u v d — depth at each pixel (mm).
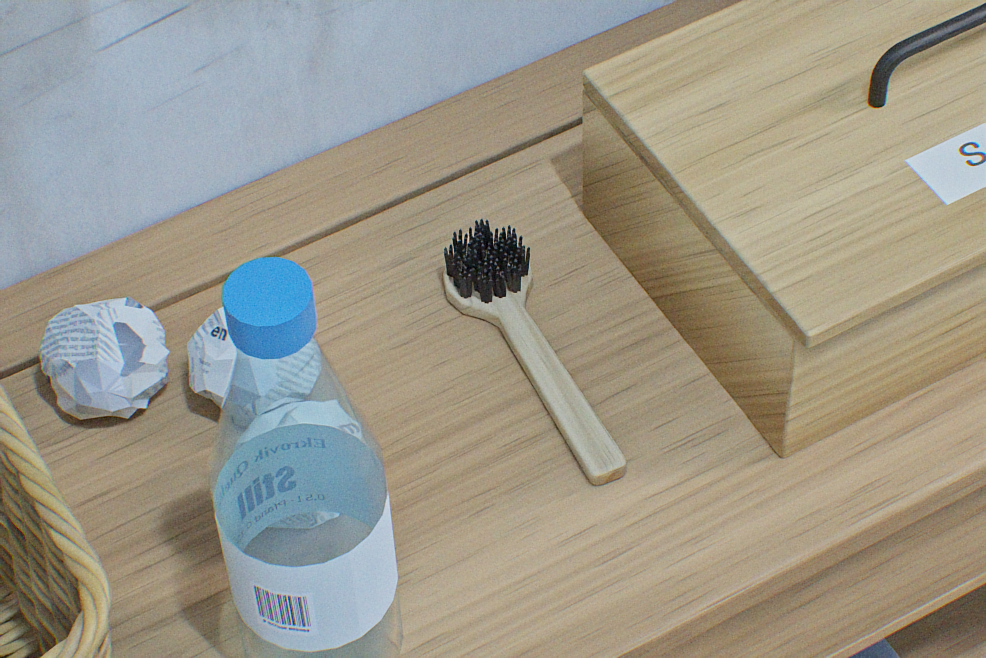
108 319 1032
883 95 1031
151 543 1020
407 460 1044
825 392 1015
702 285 1035
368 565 900
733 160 1020
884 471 1032
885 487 1027
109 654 868
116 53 1054
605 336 1084
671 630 989
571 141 1161
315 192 1145
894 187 1007
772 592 1013
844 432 1046
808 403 1014
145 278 1114
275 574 885
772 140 1026
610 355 1077
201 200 1149
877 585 1117
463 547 1014
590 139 1082
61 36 1030
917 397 1057
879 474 1031
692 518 1020
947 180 1008
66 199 1101
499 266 1093
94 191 1107
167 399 1069
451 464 1041
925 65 1052
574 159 1154
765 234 993
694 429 1050
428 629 989
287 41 1104
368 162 1156
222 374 1029
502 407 1060
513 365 1075
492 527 1020
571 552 1011
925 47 1022
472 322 1091
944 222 994
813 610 1100
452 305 1098
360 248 1122
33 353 1088
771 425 1031
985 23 1068
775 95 1043
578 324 1089
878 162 1016
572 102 1178
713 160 1020
